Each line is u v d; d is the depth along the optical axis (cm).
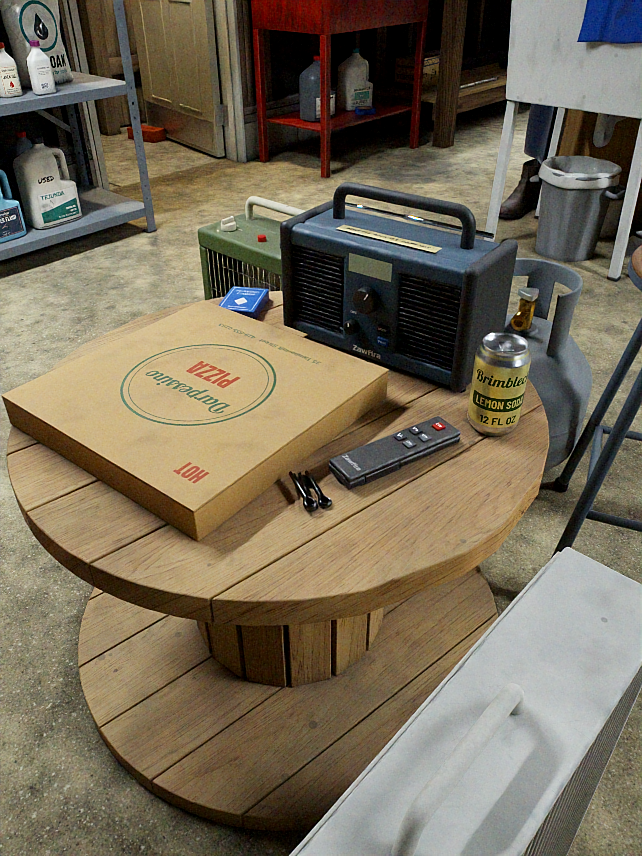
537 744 49.7
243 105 355.3
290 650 103.4
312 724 103.7
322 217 103.9
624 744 104.6
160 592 69.1
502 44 509.6
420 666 111.7
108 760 103.5
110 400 88.6
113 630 118.1
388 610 120.9
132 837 94.6
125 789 99.9
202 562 71.8
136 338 102.1
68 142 299.6
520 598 61.1
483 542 74.3
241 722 104.1
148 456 79.0
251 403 87.6
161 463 78.0
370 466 80.9
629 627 57.9
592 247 256.0
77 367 95.4
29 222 260.7
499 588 129.6
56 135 291.6
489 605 121.6
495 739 50.1
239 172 355.4
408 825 42.3
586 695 52.9
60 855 92.9
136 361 96.6
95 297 235.1
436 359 96.4
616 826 95.1
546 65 223.4
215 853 92.9
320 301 106.9
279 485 81.6
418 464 84.6
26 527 144.3
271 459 79.5
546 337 137.3
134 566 71.4
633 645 56.5
